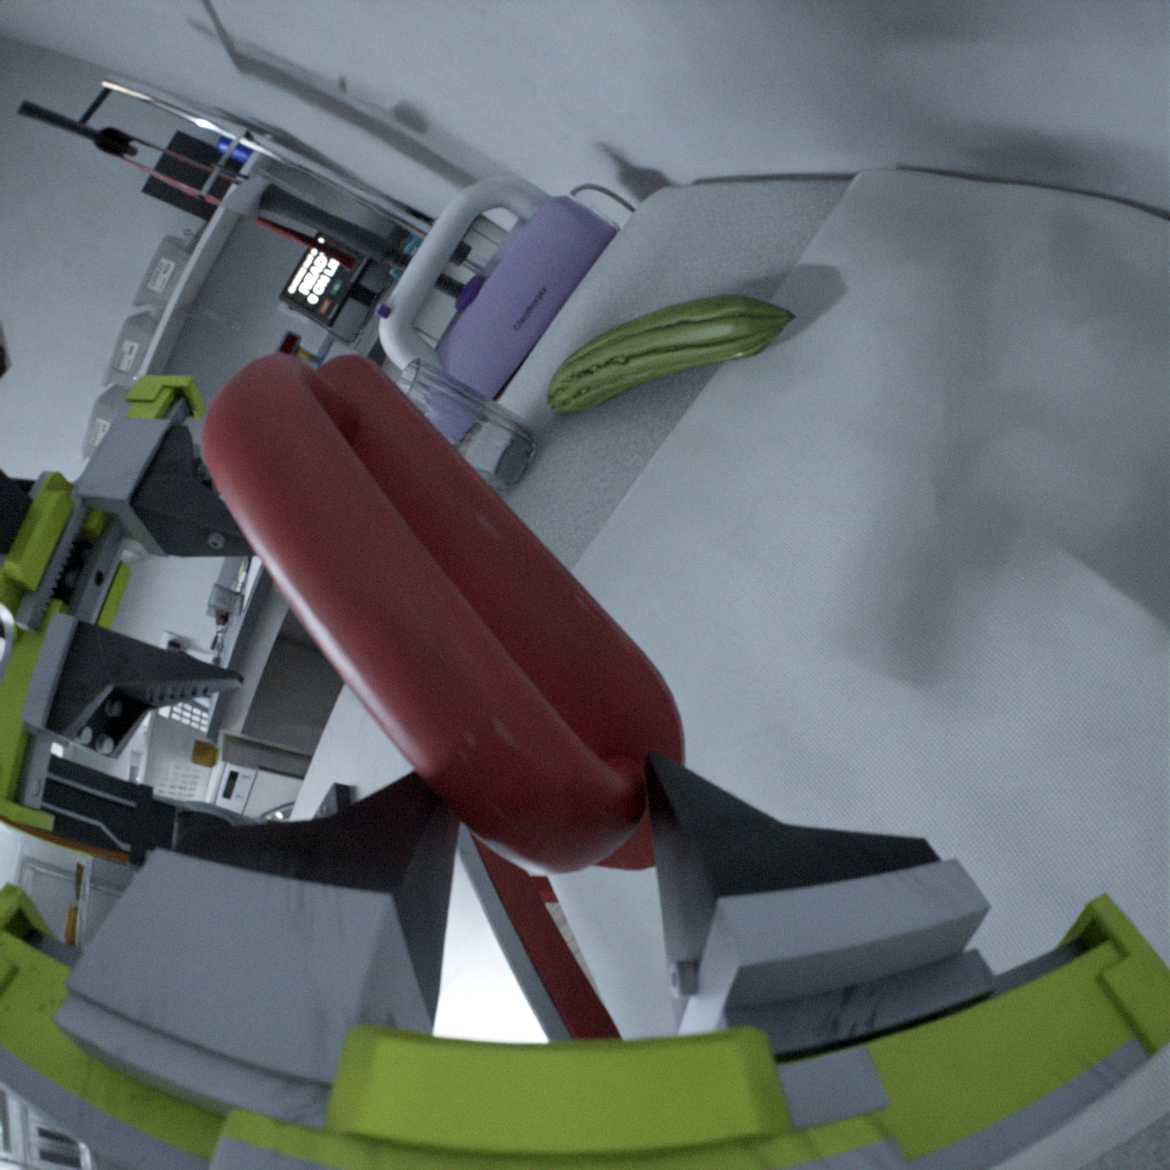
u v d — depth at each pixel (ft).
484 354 1.601
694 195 1.175
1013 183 0.575
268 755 5.102
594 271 1.421
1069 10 0.211
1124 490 0.376
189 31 1.347
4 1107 2.085
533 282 1.493
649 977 0.599
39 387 3.737
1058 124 0.392
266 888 0.189
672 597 0.808
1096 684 0.362
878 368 0.652
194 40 1.472
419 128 2.053
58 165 2.628
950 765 0.450
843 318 0.720
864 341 0.680
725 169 1.196
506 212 2.977
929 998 0.170
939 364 0.581
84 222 3.151
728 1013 0.180
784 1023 0.172
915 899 0.194
